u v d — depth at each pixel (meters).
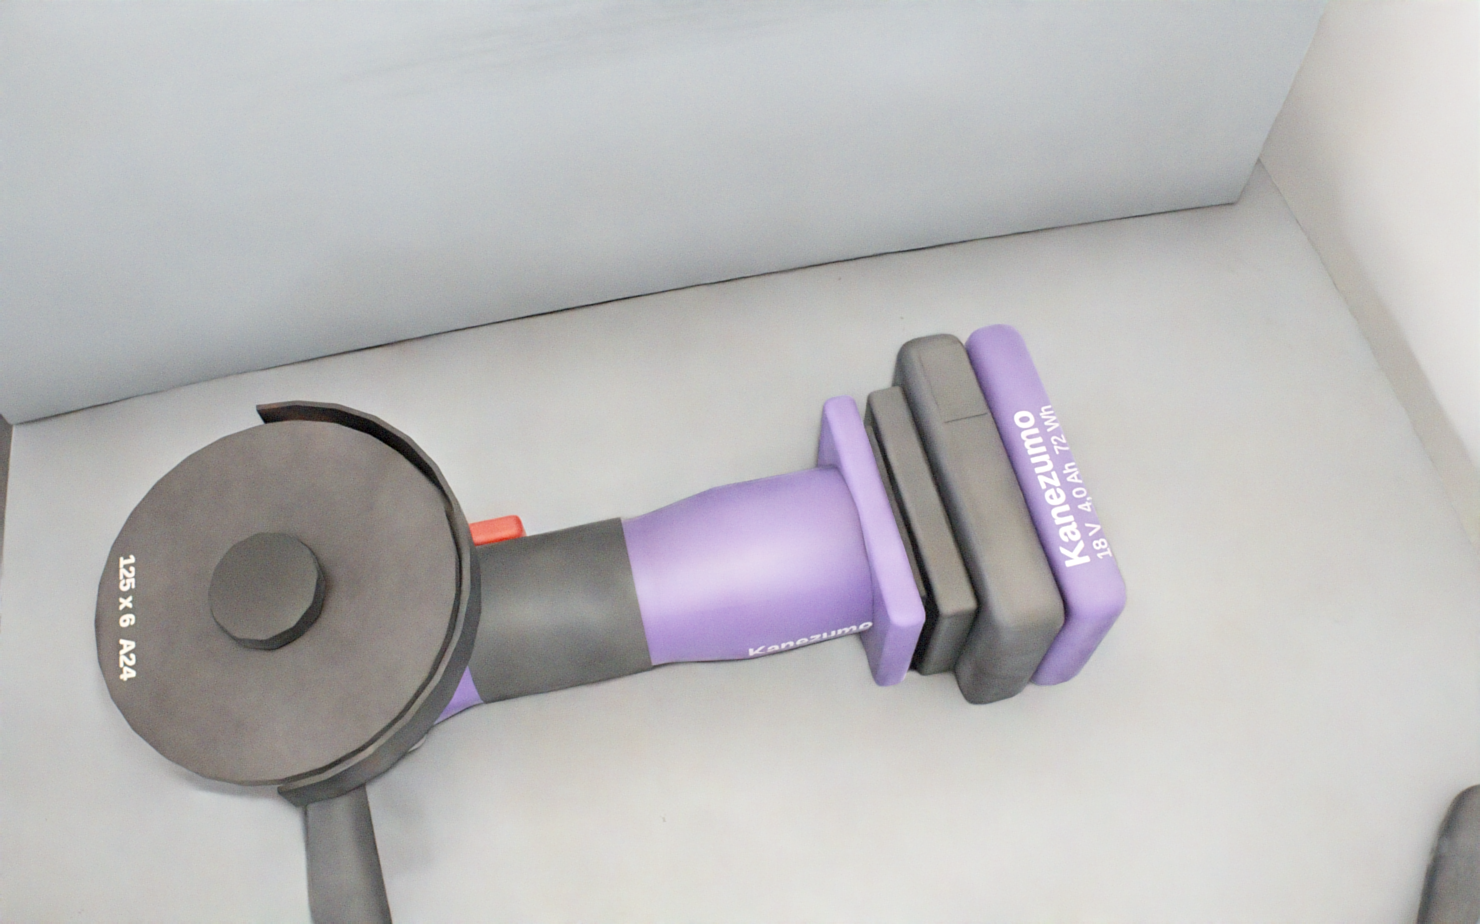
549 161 0.450
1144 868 0.409
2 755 0.419
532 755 0.430
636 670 0.415
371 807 0.417
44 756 0.420
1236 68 0.484
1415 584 0.467
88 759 0.421
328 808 0.373
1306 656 0.451
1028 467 0.406
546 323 0.528
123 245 0.425
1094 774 0.428
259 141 0.403
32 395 0.482
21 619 0.449
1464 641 0.453
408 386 0.511
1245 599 0.464
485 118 0.423
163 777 0.419
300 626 0.355
